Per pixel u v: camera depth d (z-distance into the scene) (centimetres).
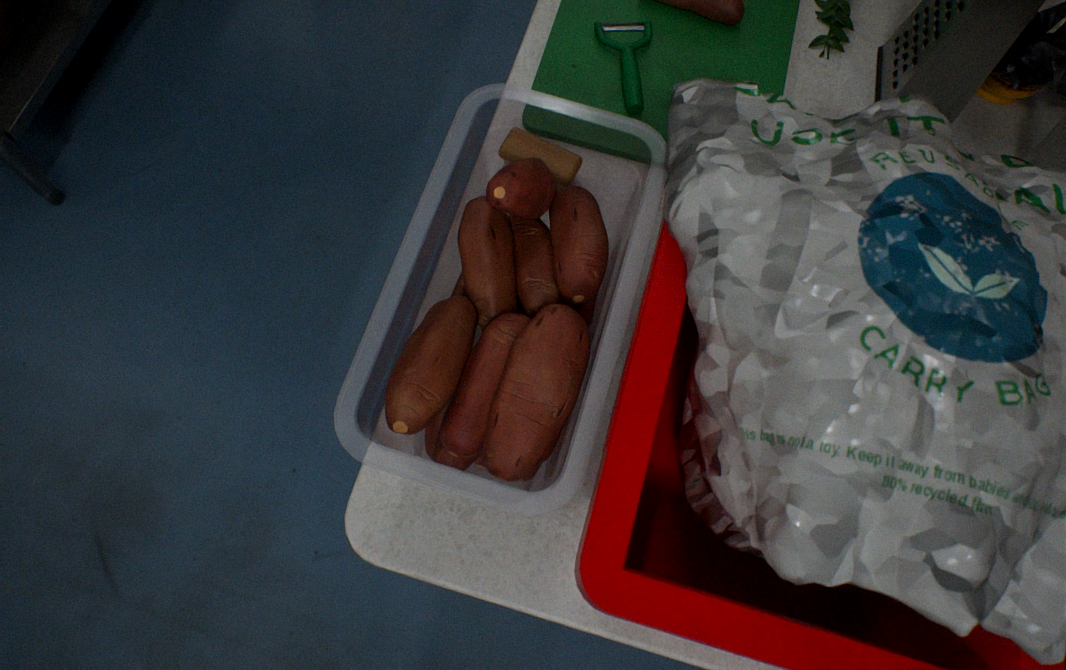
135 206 158.5
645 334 51.1
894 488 40.9
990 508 40.5
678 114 57.3
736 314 46.8
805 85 87.2
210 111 168.0
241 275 154.2
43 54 144.8
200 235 156.9
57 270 152.3
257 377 146.6
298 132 167.3
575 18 87.3
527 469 51.5
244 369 147.1
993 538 40.0
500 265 61.8
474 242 61.5
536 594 65.4
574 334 53.7
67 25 147.6
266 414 144.1
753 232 47.5
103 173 160.9
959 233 43.9
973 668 48.3
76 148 162.7
